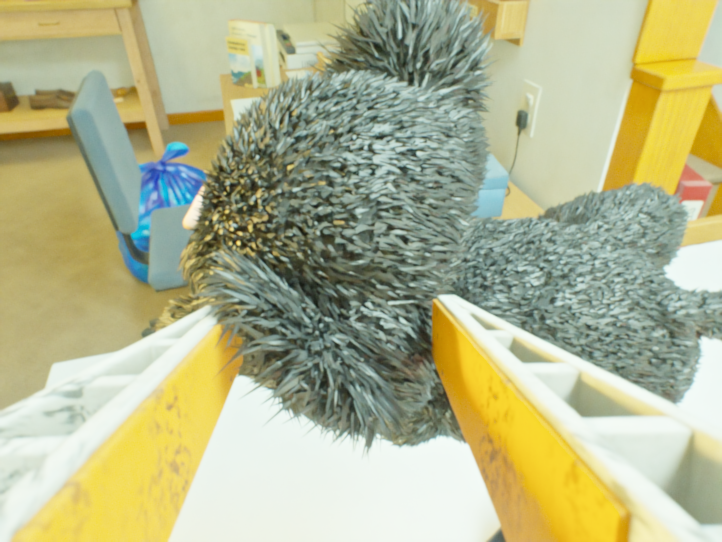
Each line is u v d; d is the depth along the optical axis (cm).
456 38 13.3
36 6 273.6
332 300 10.6
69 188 298.1
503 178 110.1
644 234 19.4
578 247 15.4
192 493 47.5
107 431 5.0
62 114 312.2
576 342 13.9
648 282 15.2
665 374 14.5
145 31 341.2
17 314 206.3
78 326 199.8
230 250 11.3
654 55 87.4
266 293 8.8
